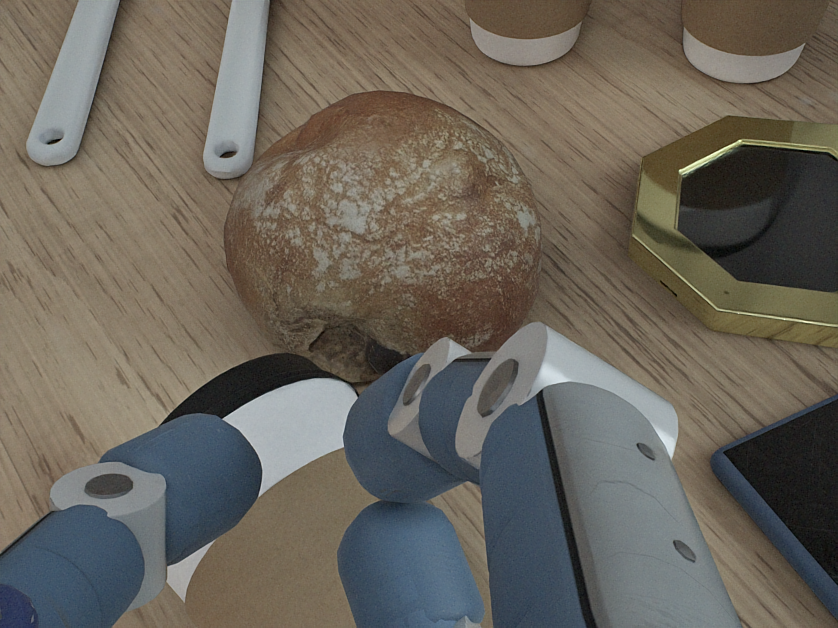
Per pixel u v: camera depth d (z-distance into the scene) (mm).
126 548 145
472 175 302
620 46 432
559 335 113
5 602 126
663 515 88
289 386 247
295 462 234
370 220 293
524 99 412
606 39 435
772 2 376
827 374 322
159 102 418
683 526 88
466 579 168
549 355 109
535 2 394
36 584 131
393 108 315
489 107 410
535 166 387
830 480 287
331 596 219
